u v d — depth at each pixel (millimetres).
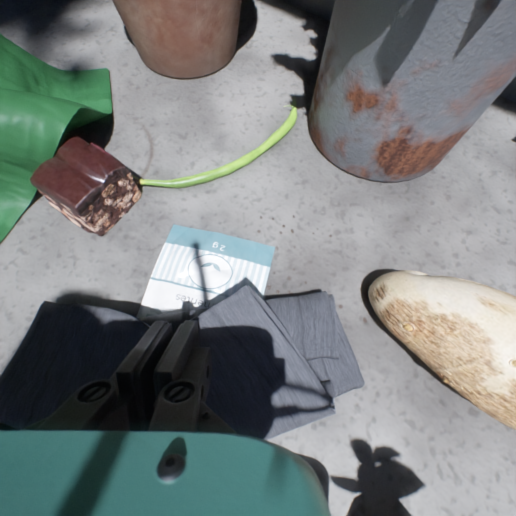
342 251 213
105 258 208
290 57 300
